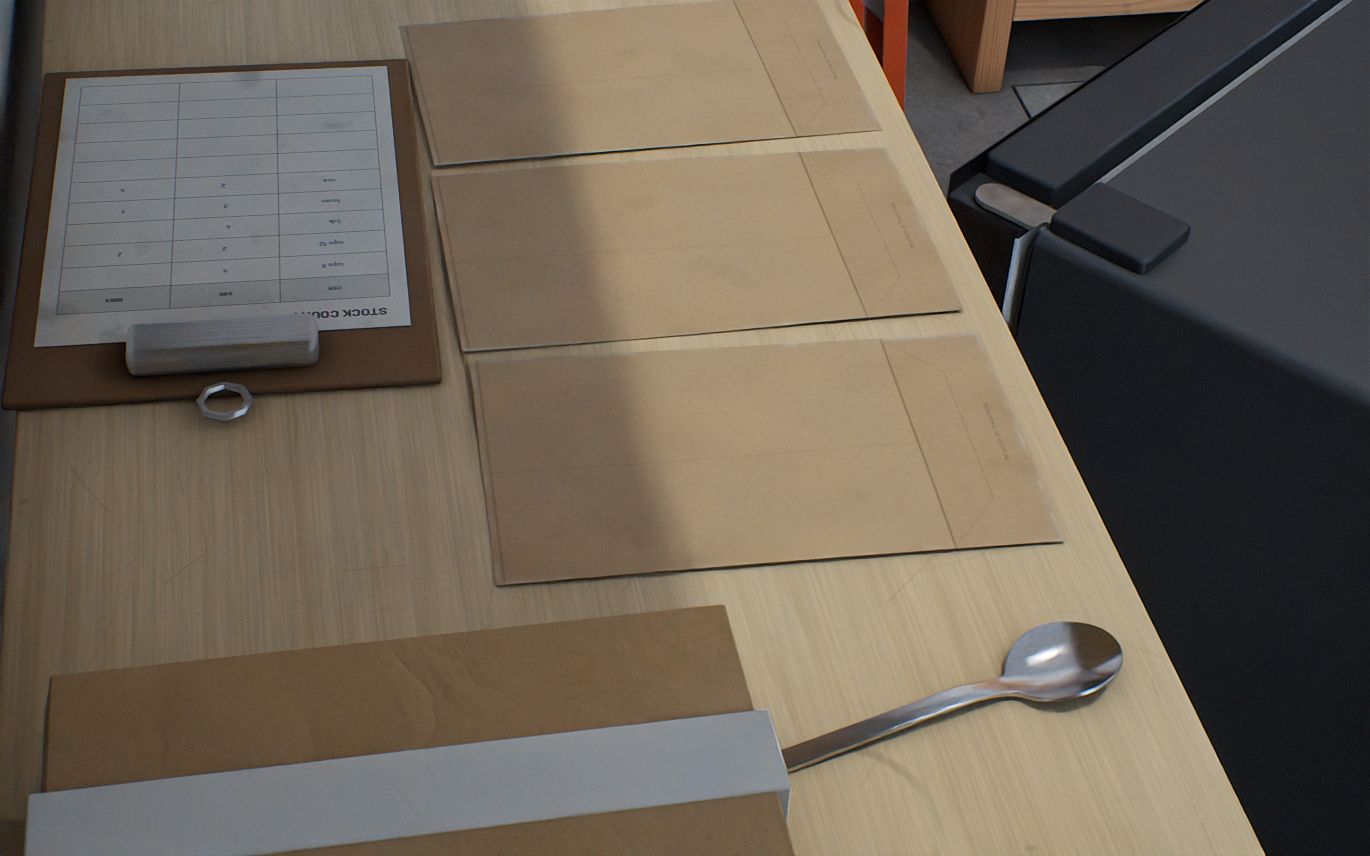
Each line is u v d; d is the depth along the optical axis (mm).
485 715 602
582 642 626
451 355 818
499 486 763
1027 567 746
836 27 1022
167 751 587
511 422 789
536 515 752
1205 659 1468
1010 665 705
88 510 743
